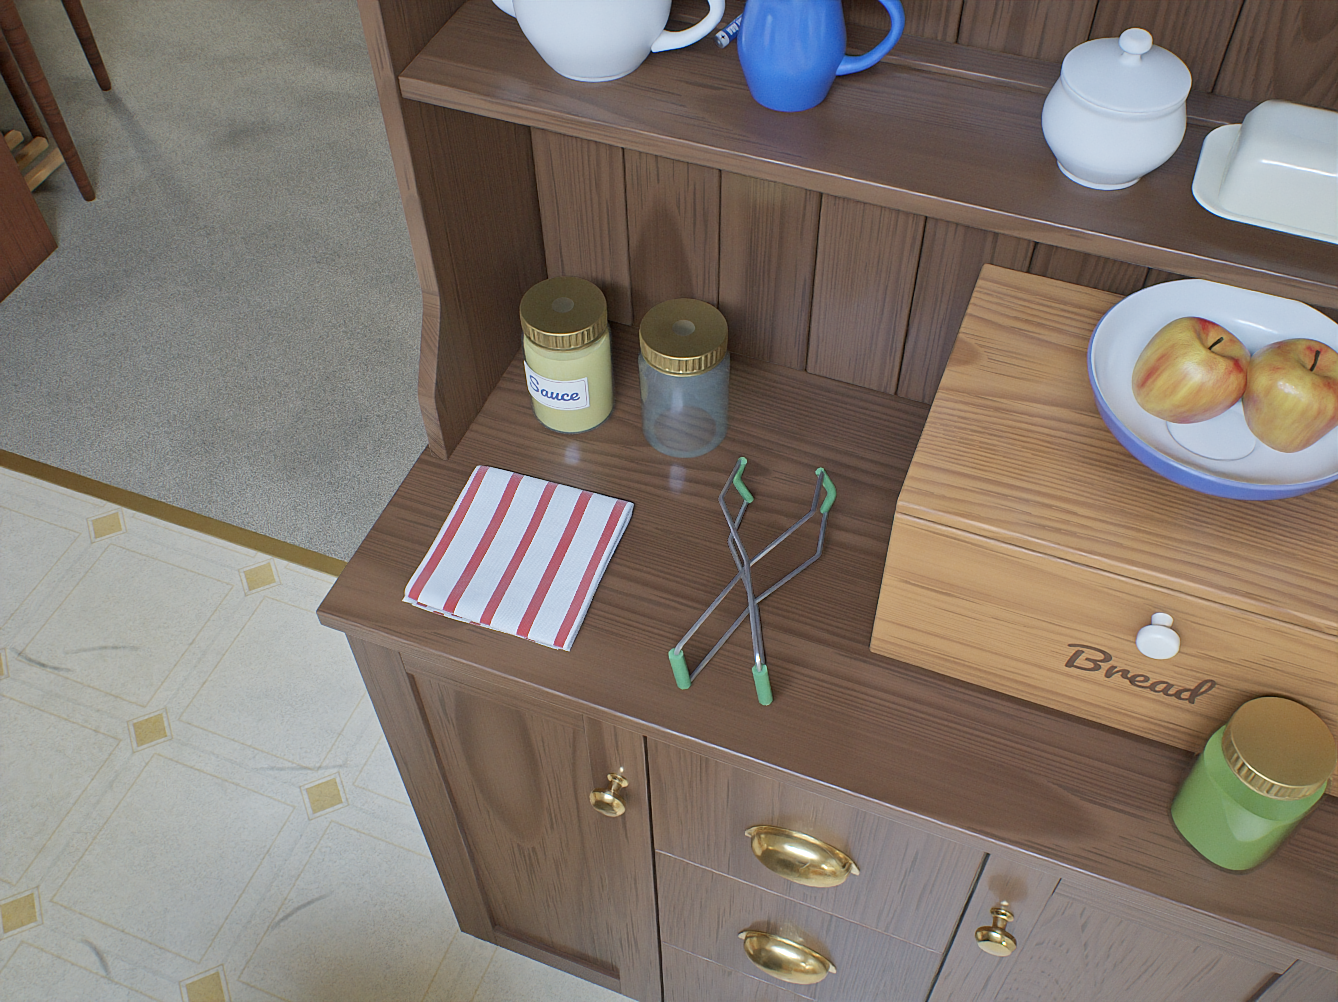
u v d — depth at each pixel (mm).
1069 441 945
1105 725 1025
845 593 1107
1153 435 918
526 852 1410
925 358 1198
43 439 2347
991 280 1053
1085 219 827
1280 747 872
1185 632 903
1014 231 840
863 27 967
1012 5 917
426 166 1014
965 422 958
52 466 2303
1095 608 919
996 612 965
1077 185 848
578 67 908
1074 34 916
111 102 2992
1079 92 797
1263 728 881
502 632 1087
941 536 923
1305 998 994
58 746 1960
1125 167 811
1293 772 861
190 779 1923
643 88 922
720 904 1293
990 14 928
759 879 1210
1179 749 1011
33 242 2609
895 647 1047
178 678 2031
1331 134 793
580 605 1091
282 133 2909
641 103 911
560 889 1459
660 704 1043
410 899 1804
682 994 1554
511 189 1172
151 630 2087
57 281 2612
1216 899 937
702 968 1457
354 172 2818
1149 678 955
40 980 1741
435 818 1412
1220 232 817
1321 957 915
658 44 915
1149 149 804
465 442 1220
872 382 1246
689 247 1203
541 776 1239
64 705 2004
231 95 3003
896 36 850
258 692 2013
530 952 1656
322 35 3153
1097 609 919
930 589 973
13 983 1740
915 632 1022
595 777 1175
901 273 1134
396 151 987
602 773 1162
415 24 940
